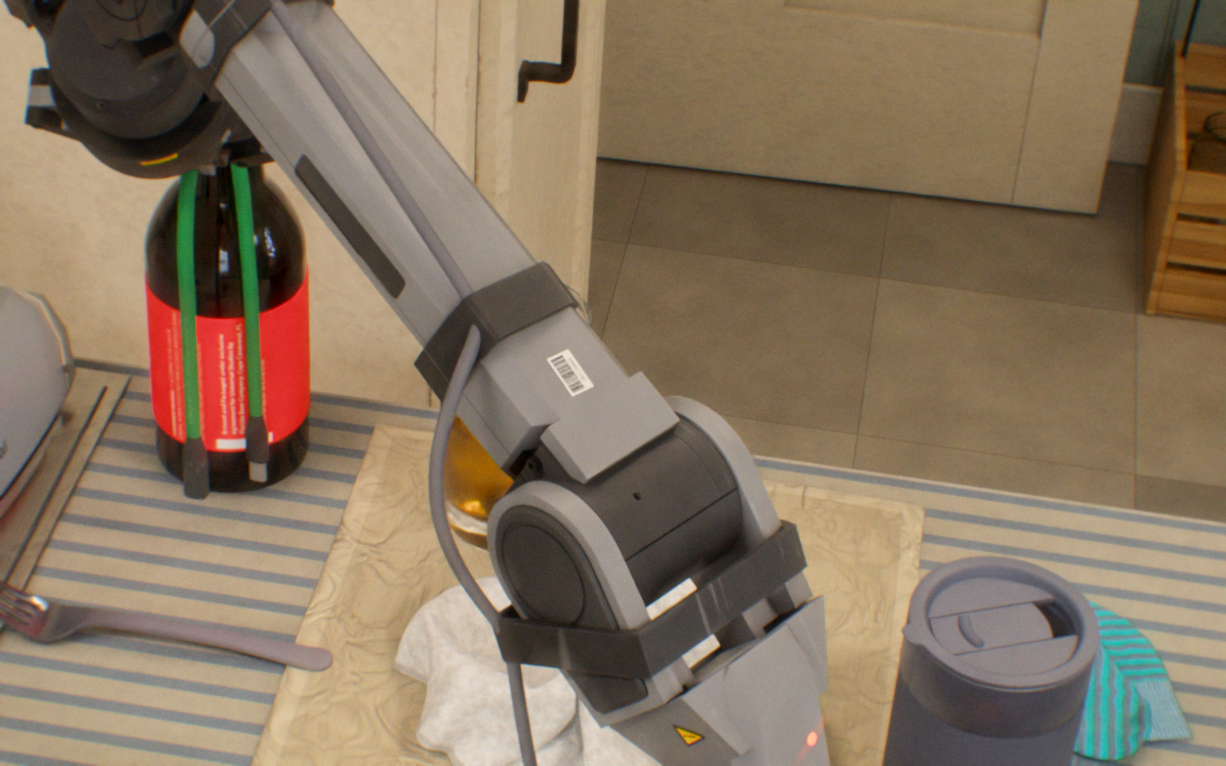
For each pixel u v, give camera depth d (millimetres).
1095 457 2912
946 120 3227
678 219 3239
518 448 939
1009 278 3176
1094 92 3177
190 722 1314
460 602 1364
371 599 1390
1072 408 2980
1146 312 3129
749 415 2940
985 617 1232
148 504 1443
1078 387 3012
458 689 1286
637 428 936
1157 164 3223
